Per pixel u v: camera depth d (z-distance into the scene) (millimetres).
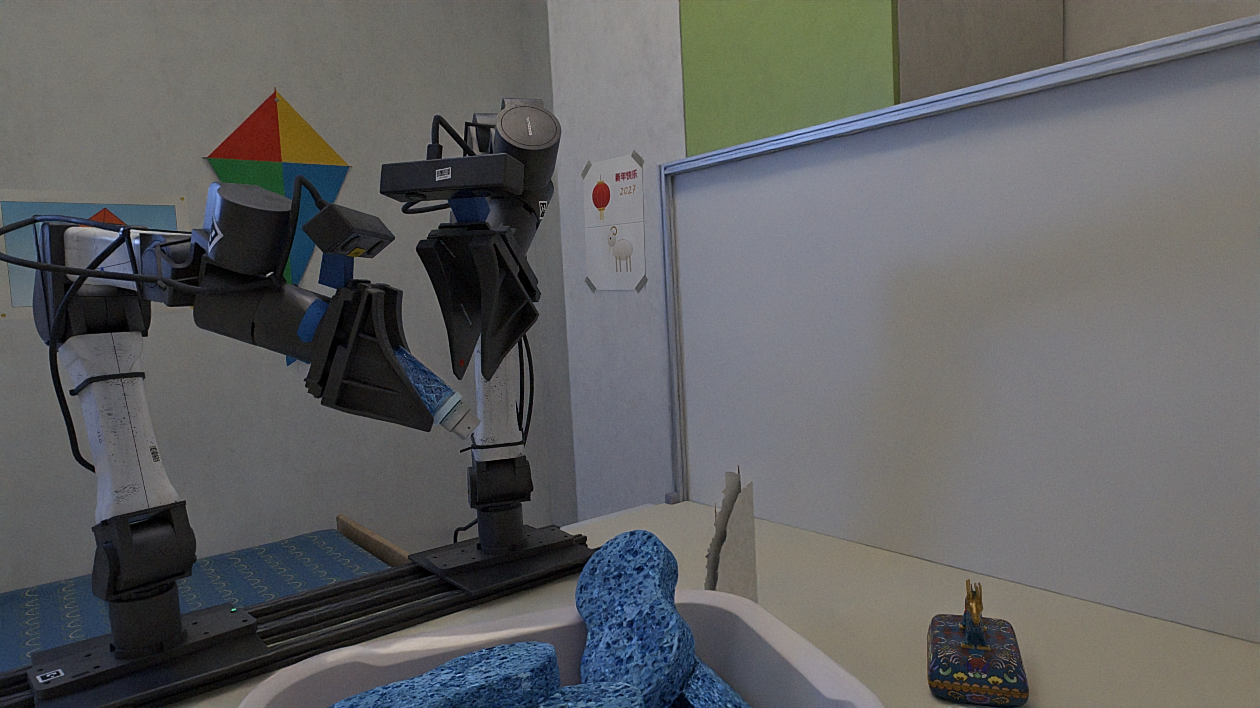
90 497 2154
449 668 497
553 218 2895
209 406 2330
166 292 635
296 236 2459
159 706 759
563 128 1794
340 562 2158
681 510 1352
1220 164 761
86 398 803
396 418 634
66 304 708
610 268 1697
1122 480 853
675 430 1394
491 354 679
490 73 2879
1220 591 792
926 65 1176
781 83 1287
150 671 781
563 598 983
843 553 1093
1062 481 903
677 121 1491
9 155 2028
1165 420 816
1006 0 1321
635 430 1679
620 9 1597
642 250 1605
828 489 1166
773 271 1212
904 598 927
